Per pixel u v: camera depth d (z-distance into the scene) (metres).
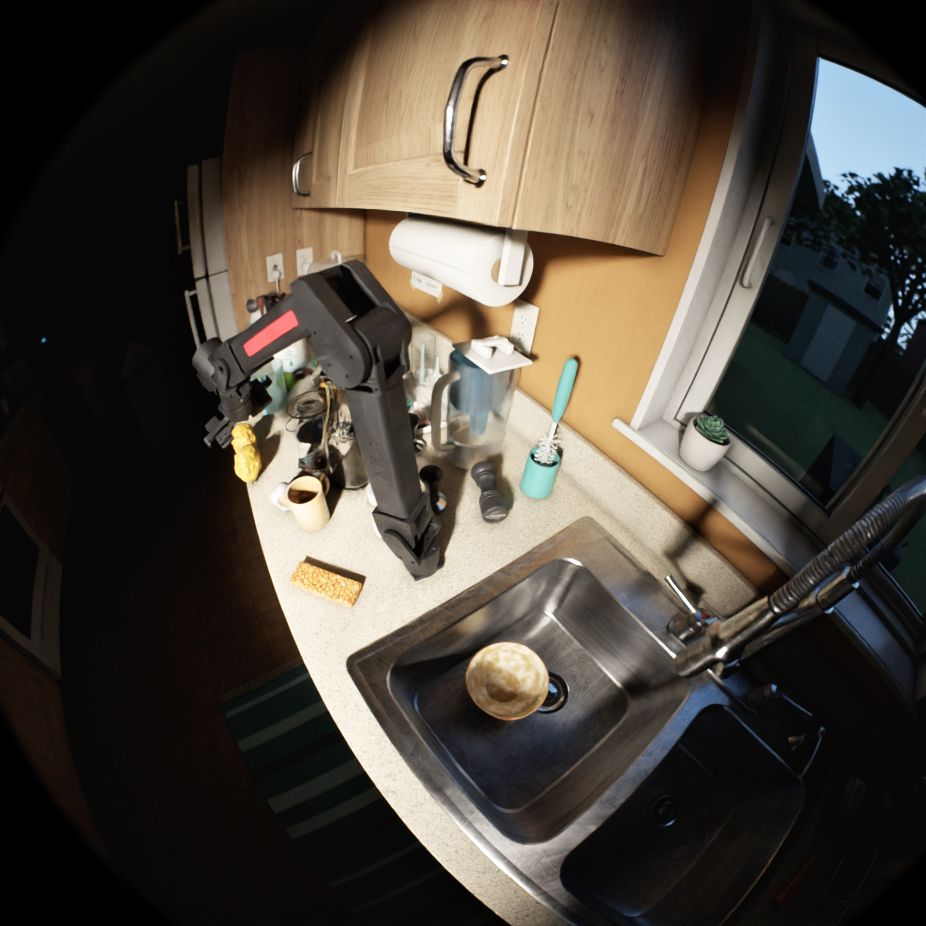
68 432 1.315
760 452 0.529
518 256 0.407
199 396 2.141
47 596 0.546
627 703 0.594
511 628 0.691
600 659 0.648
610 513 0.704
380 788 0.302
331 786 0.792
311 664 0.401
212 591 1.190
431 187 0.295
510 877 0.231
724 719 0.430
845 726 0.335
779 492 0.508
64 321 0.915
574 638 0.691
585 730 0.549
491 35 0.135
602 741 0.532
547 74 0.156
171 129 0.705
